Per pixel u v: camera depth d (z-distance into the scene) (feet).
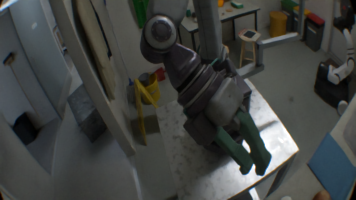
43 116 9.011
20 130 7.647
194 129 0.736
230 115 0.681
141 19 7.817
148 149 6.529
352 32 4.963
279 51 8.428
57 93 9.103
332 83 5.353
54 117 9.353
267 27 10.300
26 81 7.419
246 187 1.959
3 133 3.693
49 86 8.263
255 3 9.244
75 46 3.795
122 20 7.595
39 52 7.643
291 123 5.604
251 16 9.665
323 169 1.726
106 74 4.915
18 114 8.035
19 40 5.622
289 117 5.792
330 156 1.781
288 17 8.925
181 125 2.859
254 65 2.275
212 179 2.162
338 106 4.780
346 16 3.272
